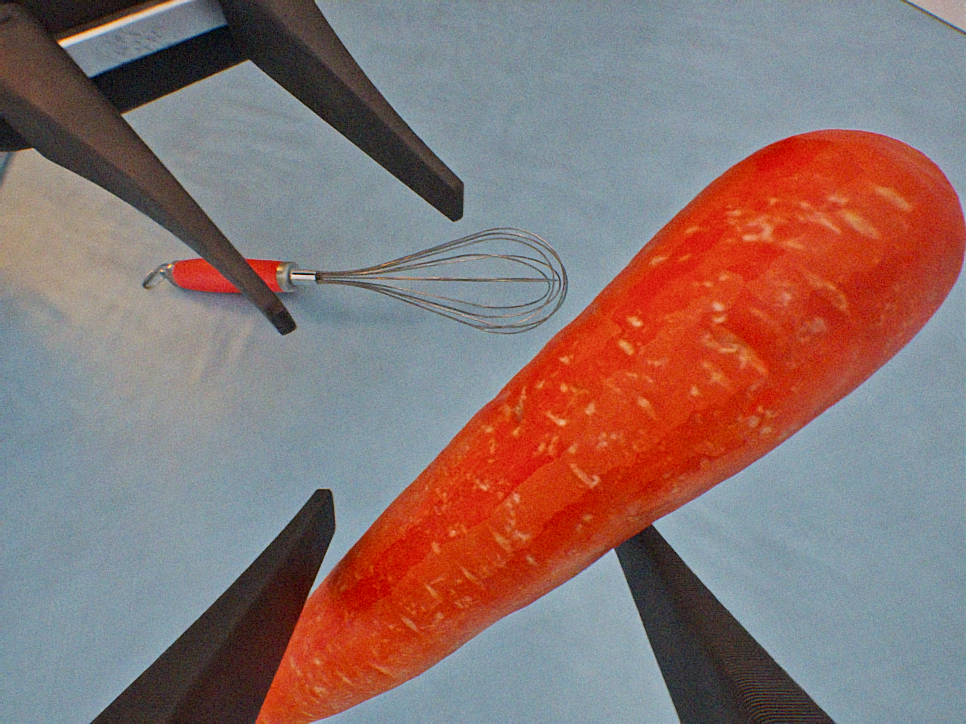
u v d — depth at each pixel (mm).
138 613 240
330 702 86
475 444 77
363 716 213
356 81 112
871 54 490
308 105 137
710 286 61
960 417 275
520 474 69
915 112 433
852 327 57
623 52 516
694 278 62
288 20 118
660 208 381
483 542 71
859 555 238
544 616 231
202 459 284
